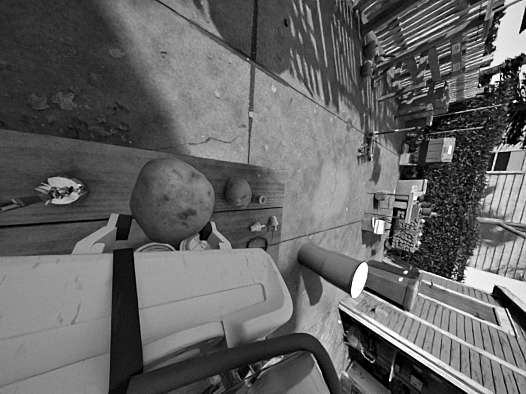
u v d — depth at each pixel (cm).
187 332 7.6
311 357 6.6
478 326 280.4
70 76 73.4
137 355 6.4
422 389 277.2
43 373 5.7
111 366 5.8
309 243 210.8
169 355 7.1
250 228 48.6
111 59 80.7
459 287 395.0
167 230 12.4
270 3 131.7
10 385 5.3
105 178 28.3
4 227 22.9
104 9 76.9
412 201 273.2
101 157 27.6
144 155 31.2
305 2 155.0
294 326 226.6
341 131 232.0
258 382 7.6
